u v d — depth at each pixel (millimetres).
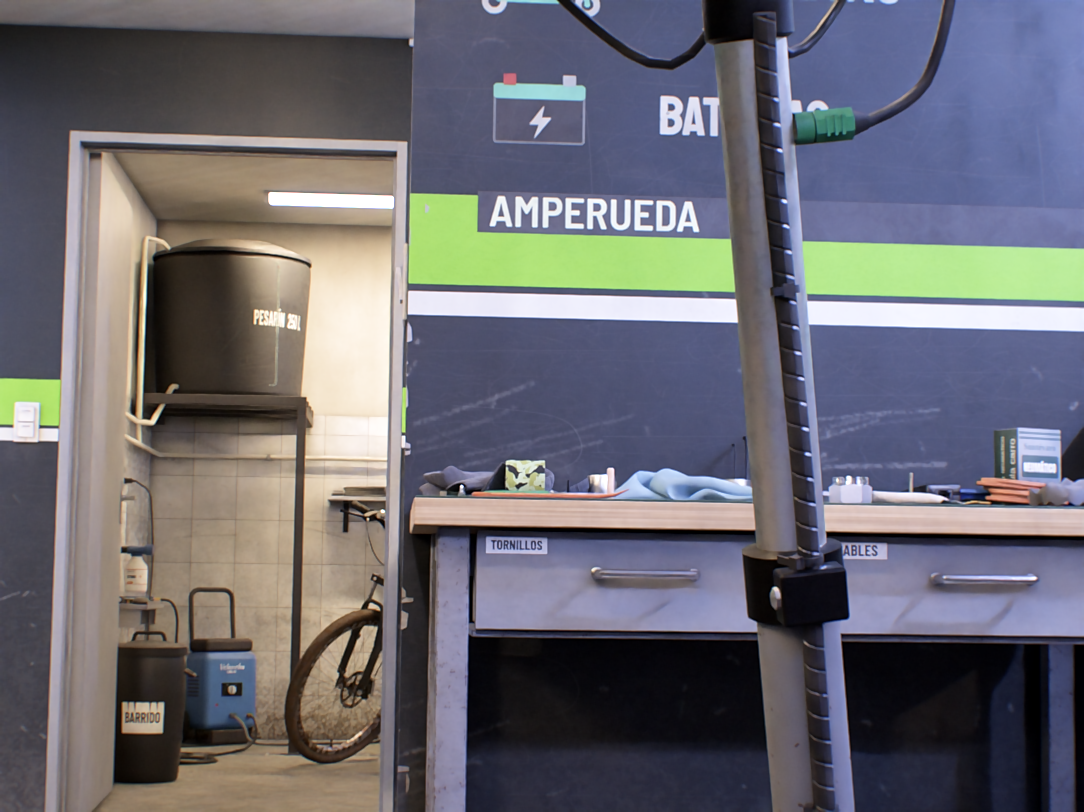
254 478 8986
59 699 5689
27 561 5717
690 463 2877
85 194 5894
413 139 2888
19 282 5787
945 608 2423
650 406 2880
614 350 2883
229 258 8339
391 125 5918
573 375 2875
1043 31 2980
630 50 898
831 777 871
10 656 5689
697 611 2399
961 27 2970
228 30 5884
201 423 8989
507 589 2383
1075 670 2895
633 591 2395
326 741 8654
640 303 2893
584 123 2909
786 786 886
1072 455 2924
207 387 8317
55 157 5829
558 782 2821
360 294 9109
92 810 6153
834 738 881
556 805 2818
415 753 2808
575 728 2829
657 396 2882
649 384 2883
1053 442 2670
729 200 859
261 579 8948
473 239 2881
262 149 5917
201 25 5835
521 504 2353
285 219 9003
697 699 2847
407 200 5901
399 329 5863
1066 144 2967
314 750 7702
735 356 2897
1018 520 2400
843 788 886
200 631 8906
